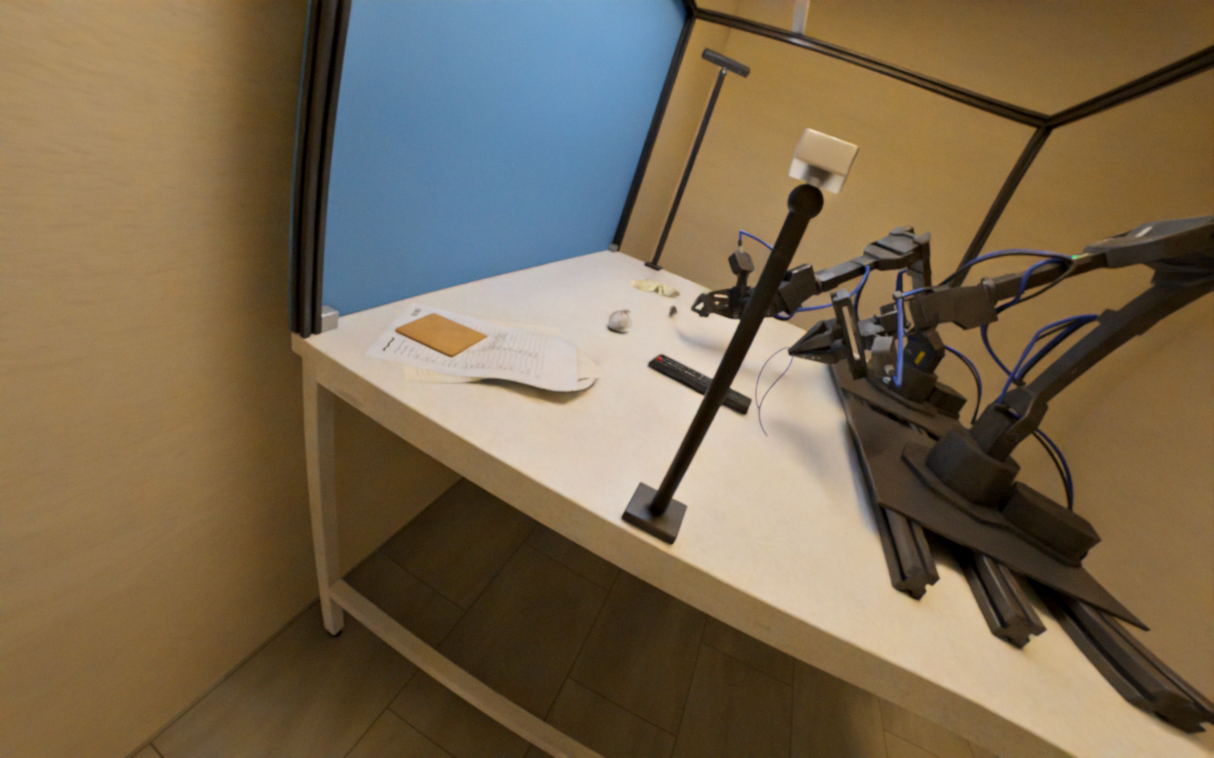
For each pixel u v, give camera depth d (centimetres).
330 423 64.8
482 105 70.2
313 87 41.6
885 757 98.8
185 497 56.2
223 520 64.4
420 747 78.0
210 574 65.1
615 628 117.4
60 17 29.6
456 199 76.0
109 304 39.0
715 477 56.6
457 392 56.1
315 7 38.3
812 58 197.9
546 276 112.1
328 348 55.5
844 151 28.8
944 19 170.1
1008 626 42.2
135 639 55.3
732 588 41.3
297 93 48.1
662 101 142.8
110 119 33.5
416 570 114.7
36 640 44.7
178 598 60.2
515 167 87.8
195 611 64.3
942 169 190.9
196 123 39.6
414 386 54.3
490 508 142.9
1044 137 103.1
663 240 156.5
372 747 75.0
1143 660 40.6
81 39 30.5
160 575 55.9
